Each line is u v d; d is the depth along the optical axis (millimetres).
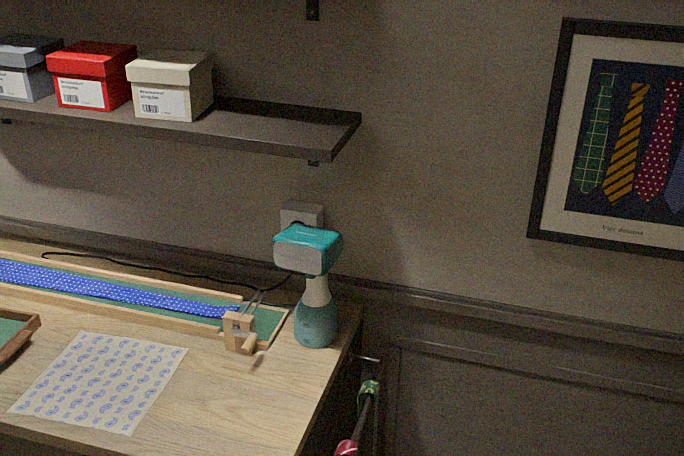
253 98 1437
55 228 1757
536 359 1543
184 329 1496
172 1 1387
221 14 1370
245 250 1631
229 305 1541
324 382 1376
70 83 1349
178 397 1333
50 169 1683
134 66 1283
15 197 1760
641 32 1147
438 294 1524
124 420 1279
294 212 1483
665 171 1249
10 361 1415
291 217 1491
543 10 1199
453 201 1419
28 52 1356
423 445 1763
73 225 1748
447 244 1470
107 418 1282
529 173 1345
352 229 1519
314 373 1398
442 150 1373
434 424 1719
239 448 1226
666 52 1156
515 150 1331
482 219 1419
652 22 1160
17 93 1397
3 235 1836
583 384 1538
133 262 1744
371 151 1418
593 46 1184
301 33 1342
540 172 1310
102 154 1617
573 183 1307
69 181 1684
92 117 1334
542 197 1332
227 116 1349
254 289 1644
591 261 1395
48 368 1398
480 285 1494
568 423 1601
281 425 1275
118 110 1369
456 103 1320
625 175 1272
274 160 1493
